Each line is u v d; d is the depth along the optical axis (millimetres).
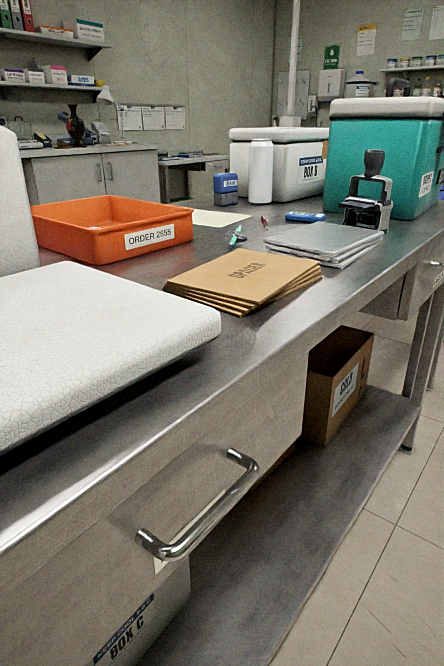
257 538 1024
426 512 1336
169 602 824
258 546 1005
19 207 568
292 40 2575
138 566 360
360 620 1048
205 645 816
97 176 3403
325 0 5139
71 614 309
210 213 1082
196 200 1266
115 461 299
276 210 1125
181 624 850
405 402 1515
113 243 700
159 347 362
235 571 950
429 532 1271
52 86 3319
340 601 1090
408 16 4699
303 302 559
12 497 271
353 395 1434
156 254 759
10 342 354
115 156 3486
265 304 547
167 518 376
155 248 770
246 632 837
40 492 275
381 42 4939
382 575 1152
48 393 294
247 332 480
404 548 1224
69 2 3488
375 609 1072
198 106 4908
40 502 267
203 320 402
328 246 703
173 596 831
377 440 1336
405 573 1157
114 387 334
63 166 3157
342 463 1247
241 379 399
